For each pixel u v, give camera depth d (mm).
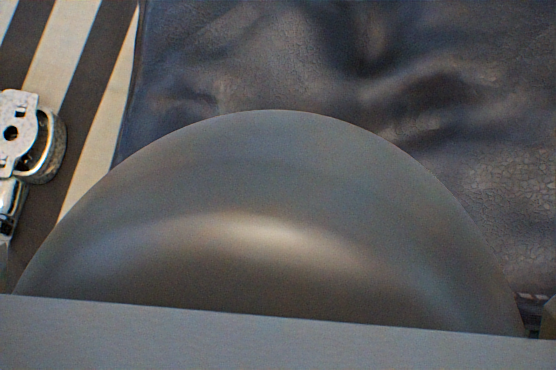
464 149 399
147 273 116
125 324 79
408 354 79
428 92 407
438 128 410
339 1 432
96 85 456
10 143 435
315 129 126
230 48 411
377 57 422
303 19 410
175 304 116
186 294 115
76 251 120
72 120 453
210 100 406
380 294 114
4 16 466
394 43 419
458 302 117
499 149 397
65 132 448
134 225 116
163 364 74
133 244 116
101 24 461
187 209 115
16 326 78
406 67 406
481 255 126
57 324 79
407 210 119
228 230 113
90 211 122
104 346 76
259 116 129
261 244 113
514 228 390
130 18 461
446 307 116
